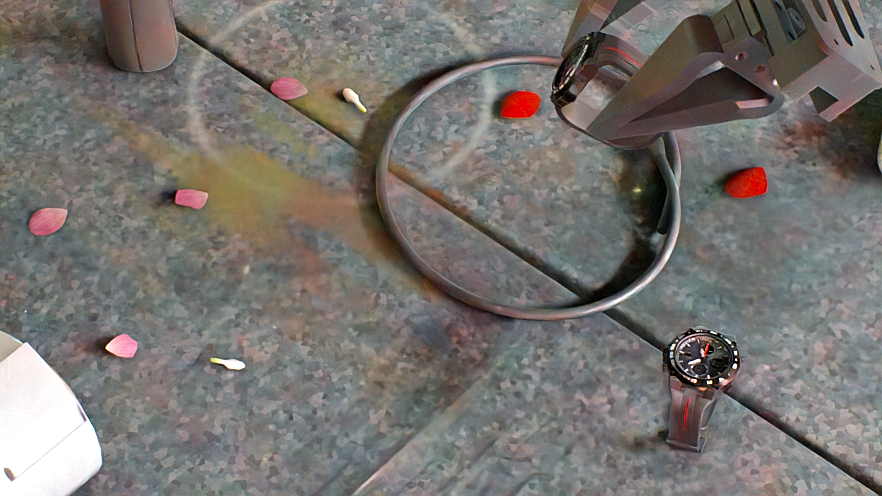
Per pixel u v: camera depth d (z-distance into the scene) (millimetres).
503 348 941
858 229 986
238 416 917
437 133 1025
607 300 951
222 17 1076
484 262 973
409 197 998
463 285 964
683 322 950
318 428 913
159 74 1050
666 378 930
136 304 957
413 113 1033
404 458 903
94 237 982
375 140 1022
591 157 1015
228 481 896
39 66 1054
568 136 1023
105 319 951
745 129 1026
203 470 899
